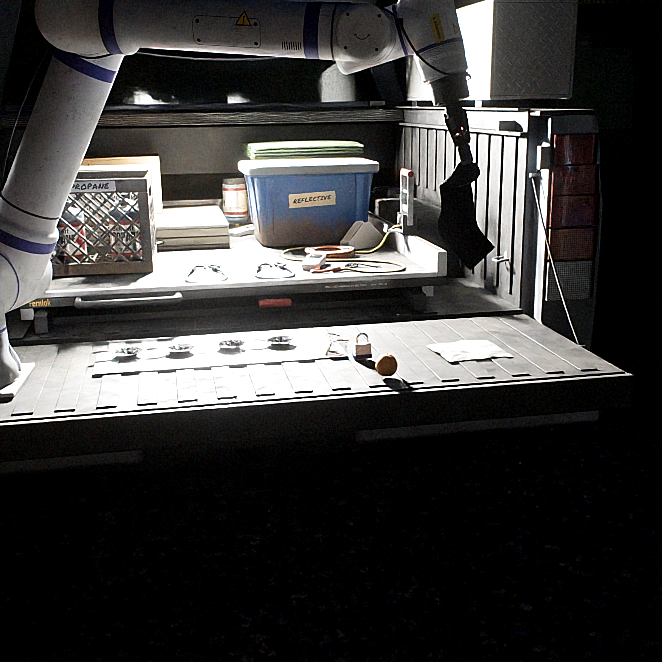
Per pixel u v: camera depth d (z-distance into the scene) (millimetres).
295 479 3314
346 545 2828
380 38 1548
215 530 2944
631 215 7032
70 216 2554
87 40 1638
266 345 2129
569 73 2672
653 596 2530
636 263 7163
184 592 2570
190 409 1716
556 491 3203
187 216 3186
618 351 4938
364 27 1547
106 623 2428
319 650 2301
